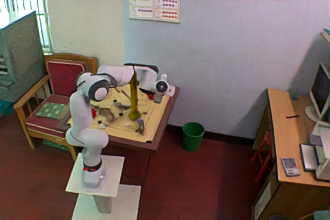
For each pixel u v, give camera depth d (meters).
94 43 2.263
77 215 1.873
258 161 2.349
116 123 1.867
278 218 1.453
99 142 1.381
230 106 2.296
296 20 1.627
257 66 1.976
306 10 1.546
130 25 2.063
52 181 2.139
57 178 2.170
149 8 1.920
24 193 2.004
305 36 1.676
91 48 2.306
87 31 2.199
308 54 1.756
